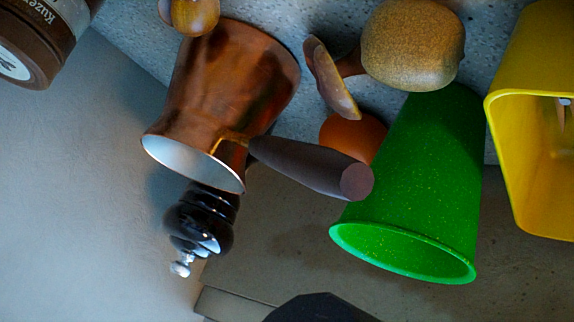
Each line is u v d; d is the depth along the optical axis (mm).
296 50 333
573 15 196
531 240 326
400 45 227
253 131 331
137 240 453
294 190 488
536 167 302
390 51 228
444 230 251
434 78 229
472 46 264
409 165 269
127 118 442
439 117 283
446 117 282
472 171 274
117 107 435
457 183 265
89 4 303
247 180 538
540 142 297
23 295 378
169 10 306
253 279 460
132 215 449
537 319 297
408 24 227
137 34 392
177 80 326
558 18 199
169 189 477
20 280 376
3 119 364
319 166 185
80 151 412
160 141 352
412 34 225
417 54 225
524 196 291
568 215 294
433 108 287
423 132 279
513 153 250
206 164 367
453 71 231
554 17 200
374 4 265
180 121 309
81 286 415
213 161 367
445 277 299
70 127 404
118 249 440
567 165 306
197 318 504
